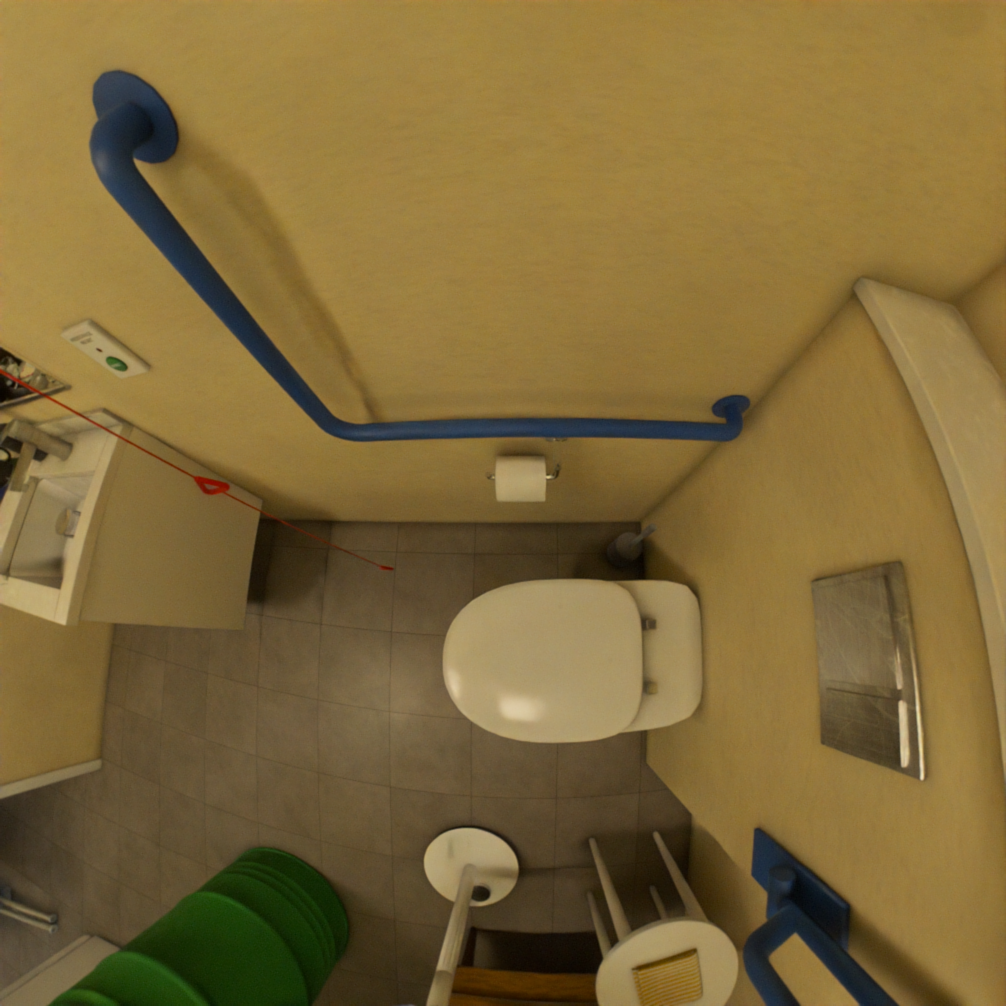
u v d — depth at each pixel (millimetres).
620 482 973
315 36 137
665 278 359
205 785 1015
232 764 1055
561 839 970
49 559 611
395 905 877
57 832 857
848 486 367
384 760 1086
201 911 571
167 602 710
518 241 327
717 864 739
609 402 616
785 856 344
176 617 734
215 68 139
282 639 1239
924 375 243
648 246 321
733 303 378
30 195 167
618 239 318
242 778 1037
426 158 238
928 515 249
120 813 932
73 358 387
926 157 162
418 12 134
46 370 397
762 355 460
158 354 424
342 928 808
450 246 332
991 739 156
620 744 1084
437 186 265
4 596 454
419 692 1173
